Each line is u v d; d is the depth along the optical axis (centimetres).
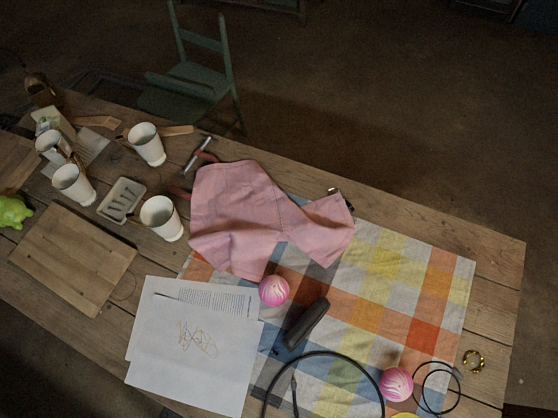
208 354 73.1
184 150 101.0
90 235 86.9
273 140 204.8
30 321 157.7
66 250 85.0
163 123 106.9
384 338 73.2
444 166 190.7
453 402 65.8
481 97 216.2
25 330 155.6
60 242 86.2
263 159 97.9
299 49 245.5
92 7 298.3
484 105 212.6
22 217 89.5
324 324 75.4
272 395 68.6
